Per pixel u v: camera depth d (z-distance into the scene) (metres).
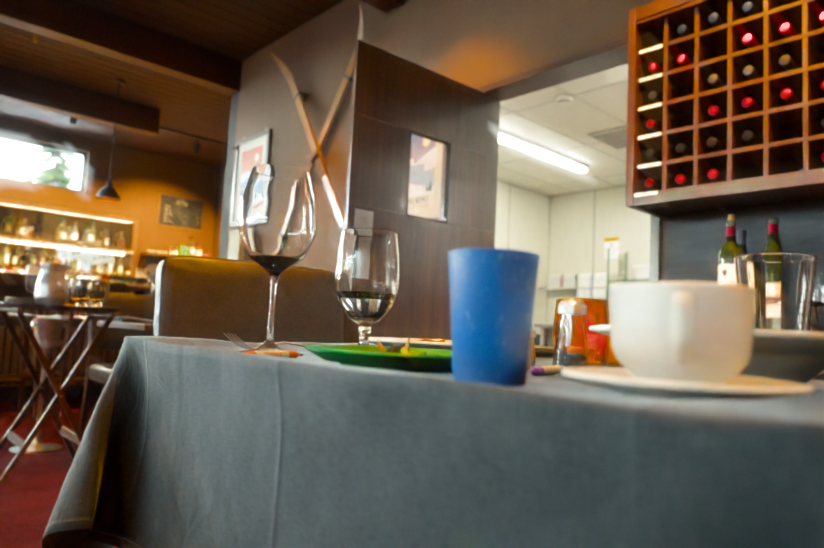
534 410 0.322
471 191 3.150
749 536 0.252
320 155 4.236
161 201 8.644
